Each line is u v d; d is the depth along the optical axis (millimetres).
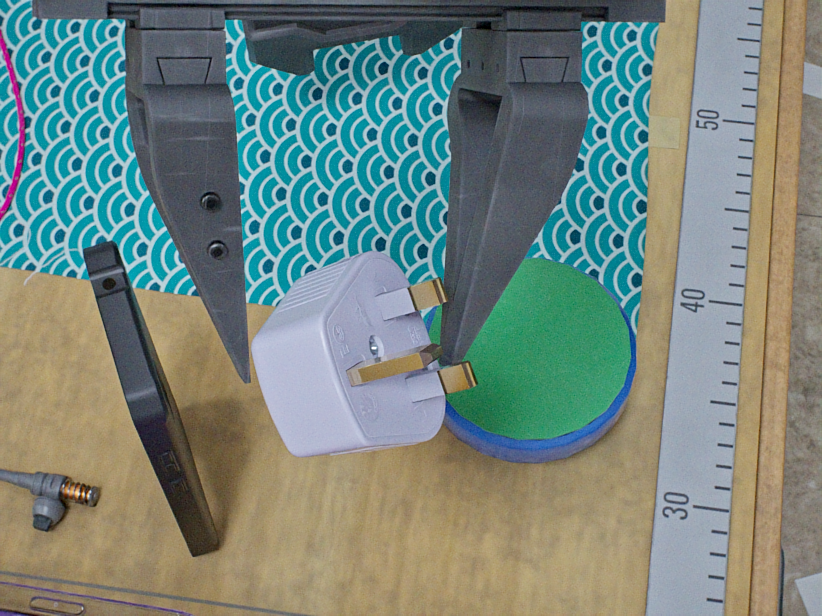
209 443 701
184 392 713
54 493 681
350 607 665
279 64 703
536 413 646
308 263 742
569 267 677
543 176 388
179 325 729
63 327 730
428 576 670
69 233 753
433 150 770
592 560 672
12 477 687
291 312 391
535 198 391
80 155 773
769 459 691
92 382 716
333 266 404
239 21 809
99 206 759
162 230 752
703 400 704
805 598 1482
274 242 748
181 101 357
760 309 726
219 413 708
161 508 687
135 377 547
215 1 363
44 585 672
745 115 774
